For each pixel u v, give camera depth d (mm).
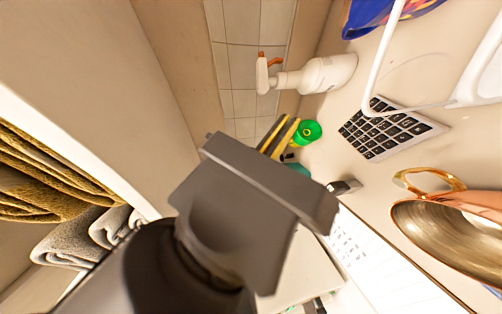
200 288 58
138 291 51
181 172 336
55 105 132
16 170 213
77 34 172
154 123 258
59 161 206
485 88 208
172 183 281
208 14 346
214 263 60
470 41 226
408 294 331
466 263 209
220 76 411
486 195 192
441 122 244
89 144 145
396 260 328
